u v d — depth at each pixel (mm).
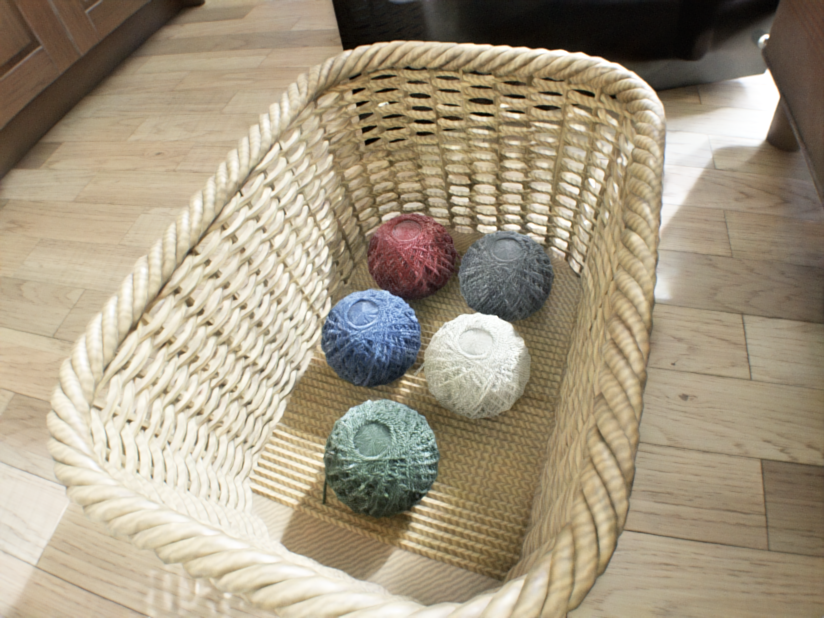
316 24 906
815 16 395
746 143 576
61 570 368
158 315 288
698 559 327
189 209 304
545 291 409
